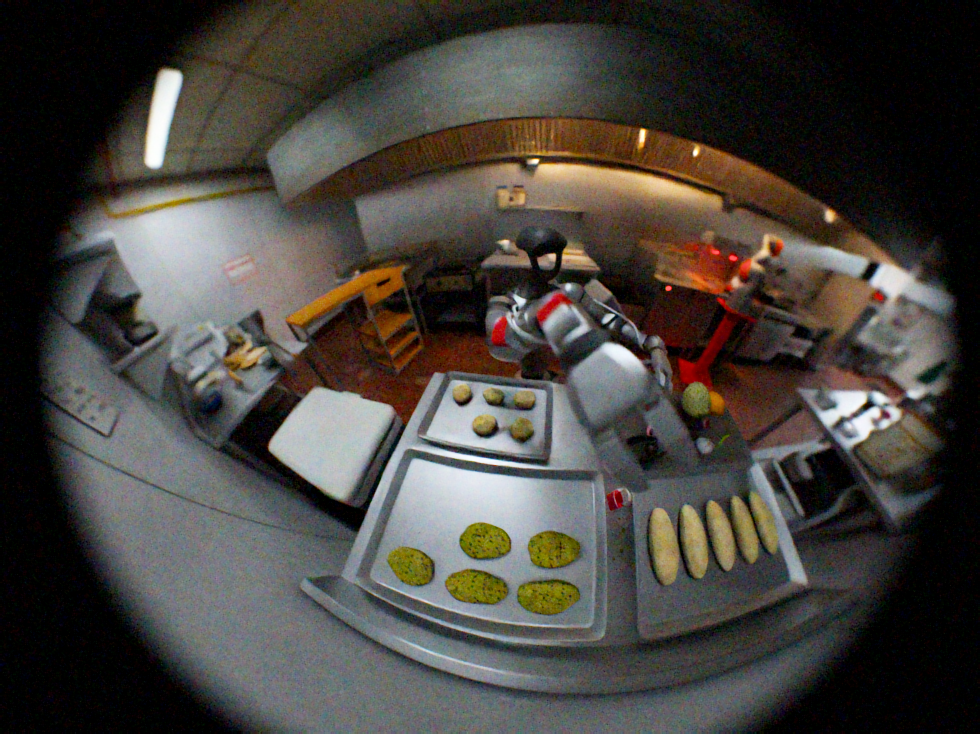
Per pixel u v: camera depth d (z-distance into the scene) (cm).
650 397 14.7
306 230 206.5
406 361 204.4
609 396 16.5
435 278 198.5
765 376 149.9
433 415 52.7
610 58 33.3
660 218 159.3
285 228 171.7
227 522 14.0
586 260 181.4
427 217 211.6
